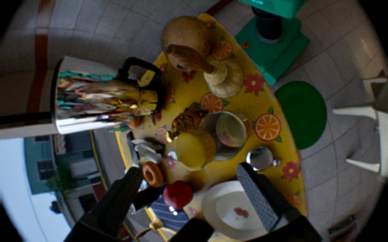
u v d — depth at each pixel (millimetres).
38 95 414
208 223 277
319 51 442
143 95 277
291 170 161
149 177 388
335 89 406
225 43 225
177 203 245
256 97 201
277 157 181
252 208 201
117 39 817
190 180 311
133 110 250
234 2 788
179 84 310
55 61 527
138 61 219
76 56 676
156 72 271
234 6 800
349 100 314
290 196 155
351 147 294
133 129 481
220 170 255
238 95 222
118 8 543
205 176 280
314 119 305
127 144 538
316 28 391
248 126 152
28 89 314
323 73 462
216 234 265
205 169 279
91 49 734
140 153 422
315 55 477
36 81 393
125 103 225
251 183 78
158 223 425
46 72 495
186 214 335
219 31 228
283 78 686
